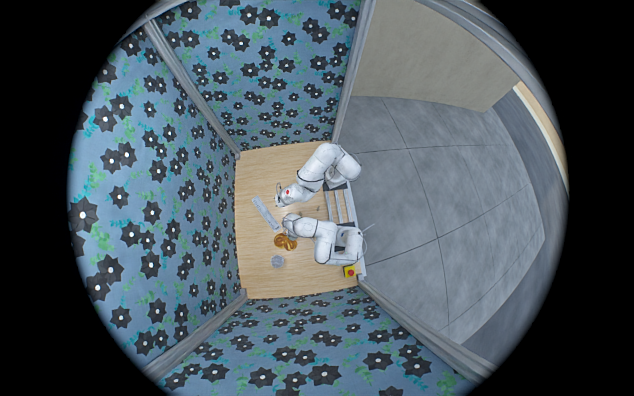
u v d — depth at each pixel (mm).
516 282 1539
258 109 757
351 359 279
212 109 662
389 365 225
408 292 1577
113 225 186
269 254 915
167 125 396
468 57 1437
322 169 556
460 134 2479
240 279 851
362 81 2162
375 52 1628
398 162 2105
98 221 146
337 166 607
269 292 842
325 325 484
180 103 452
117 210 204
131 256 222
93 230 130
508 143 2779
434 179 2072
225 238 792
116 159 203
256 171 1072
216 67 453
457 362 137
